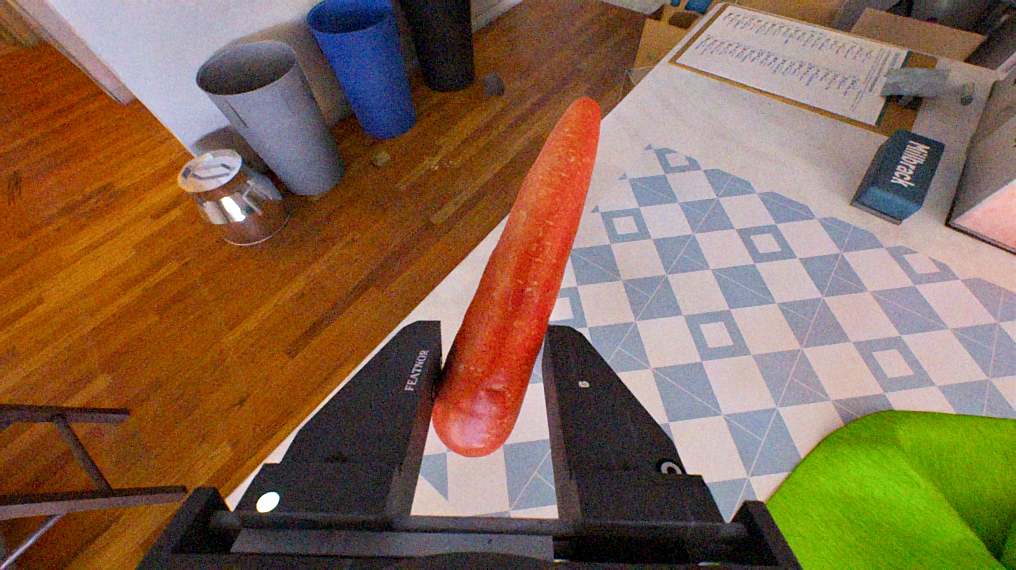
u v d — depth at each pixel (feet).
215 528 0.301
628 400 0.414
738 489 0.926
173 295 4.845
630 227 1.361
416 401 0.398
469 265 1.307
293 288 4.823
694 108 1.699
